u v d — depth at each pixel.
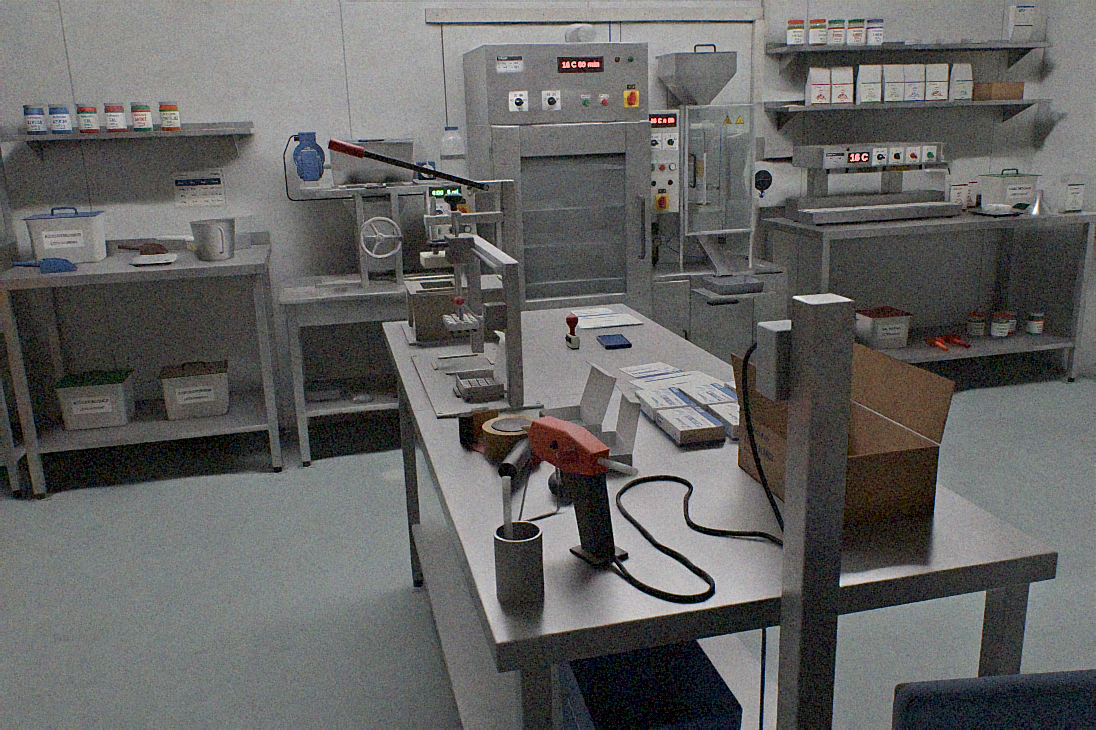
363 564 3.072
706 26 4.524
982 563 1.180
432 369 2.161
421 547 2.688
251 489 3.742
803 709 1.100
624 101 3.904
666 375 2.074
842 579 1.151
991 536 1.252
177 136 4.071
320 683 2.424
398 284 3.993
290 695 2.376
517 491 1.456
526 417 1.643
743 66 4.618
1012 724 0.849
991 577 1.187
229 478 3.867
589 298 4.038
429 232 3.972
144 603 2.864
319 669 2.486
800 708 1.099
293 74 4.124
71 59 3.901
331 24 4.112
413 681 2.419
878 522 1.306
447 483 1.497
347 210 4.322
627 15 4.391
